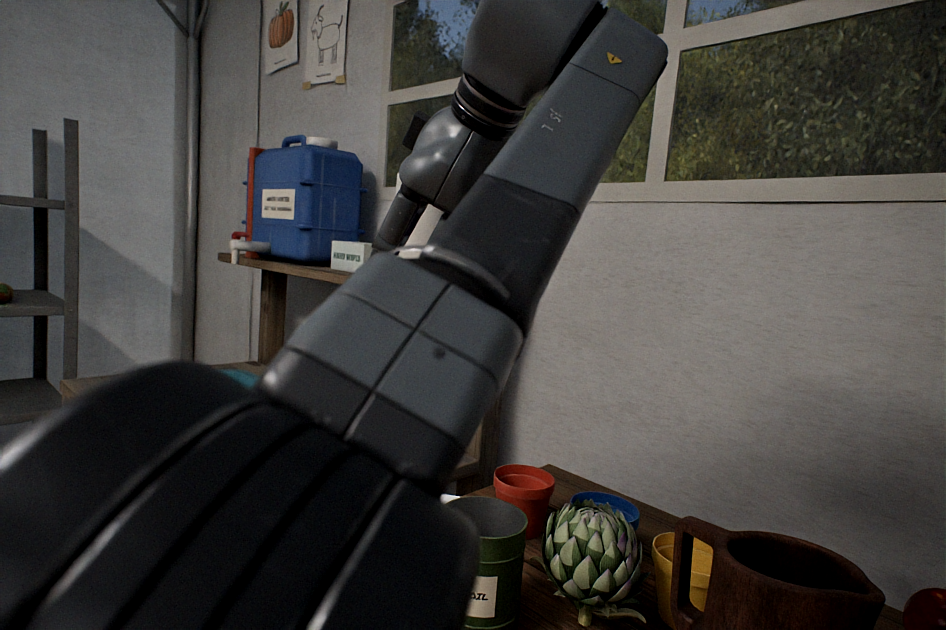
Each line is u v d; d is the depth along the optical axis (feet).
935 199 2.461
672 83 3.234
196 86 7.842
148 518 0.360
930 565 2.514
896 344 2.567
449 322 0.677
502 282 0.771
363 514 0.418
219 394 0.467
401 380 0.605
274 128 6.539
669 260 3.265
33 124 6.855
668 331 3.282
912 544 2.549
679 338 3.240
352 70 5.411
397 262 0.727
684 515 3.243
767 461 2.942
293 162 4.687
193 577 0.346
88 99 7.181
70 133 5.715
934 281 2.478
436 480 0.564
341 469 0.449
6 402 6.039
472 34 1.393
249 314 7.006
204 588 0.344
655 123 3.305
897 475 2.576
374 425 0.574
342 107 5.539
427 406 0.595
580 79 1.152
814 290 2.781
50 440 0.374
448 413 0.596
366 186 5.307
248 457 0.414
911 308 2.530
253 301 6.988
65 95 7.027
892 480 2.589
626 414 3.471
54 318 7.204
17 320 6.962
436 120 1.589
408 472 0.559
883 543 2.619
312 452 0.451
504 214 0.864
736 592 1.544
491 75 1.432
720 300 3.085
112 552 0.345
